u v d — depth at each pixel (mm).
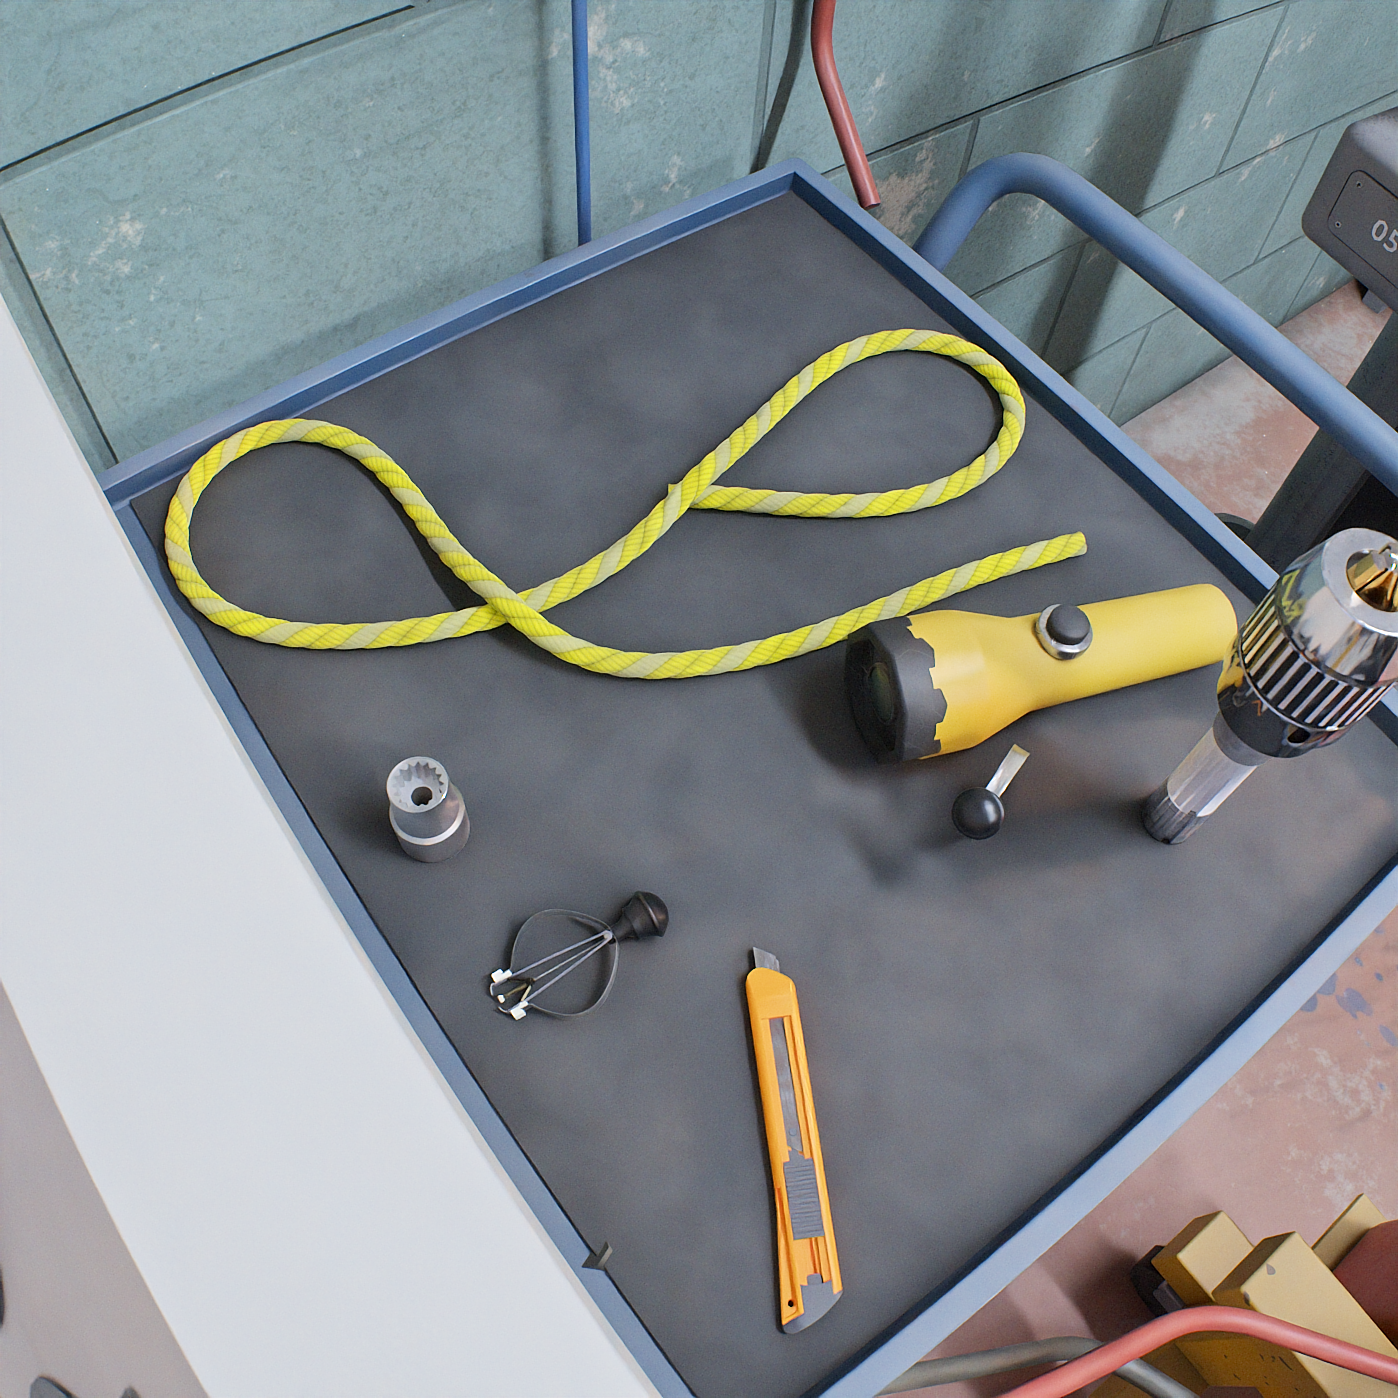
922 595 561
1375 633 349
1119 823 516
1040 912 493
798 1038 456
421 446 609
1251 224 1402
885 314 674
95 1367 216
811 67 749
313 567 568
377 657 544
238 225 582
